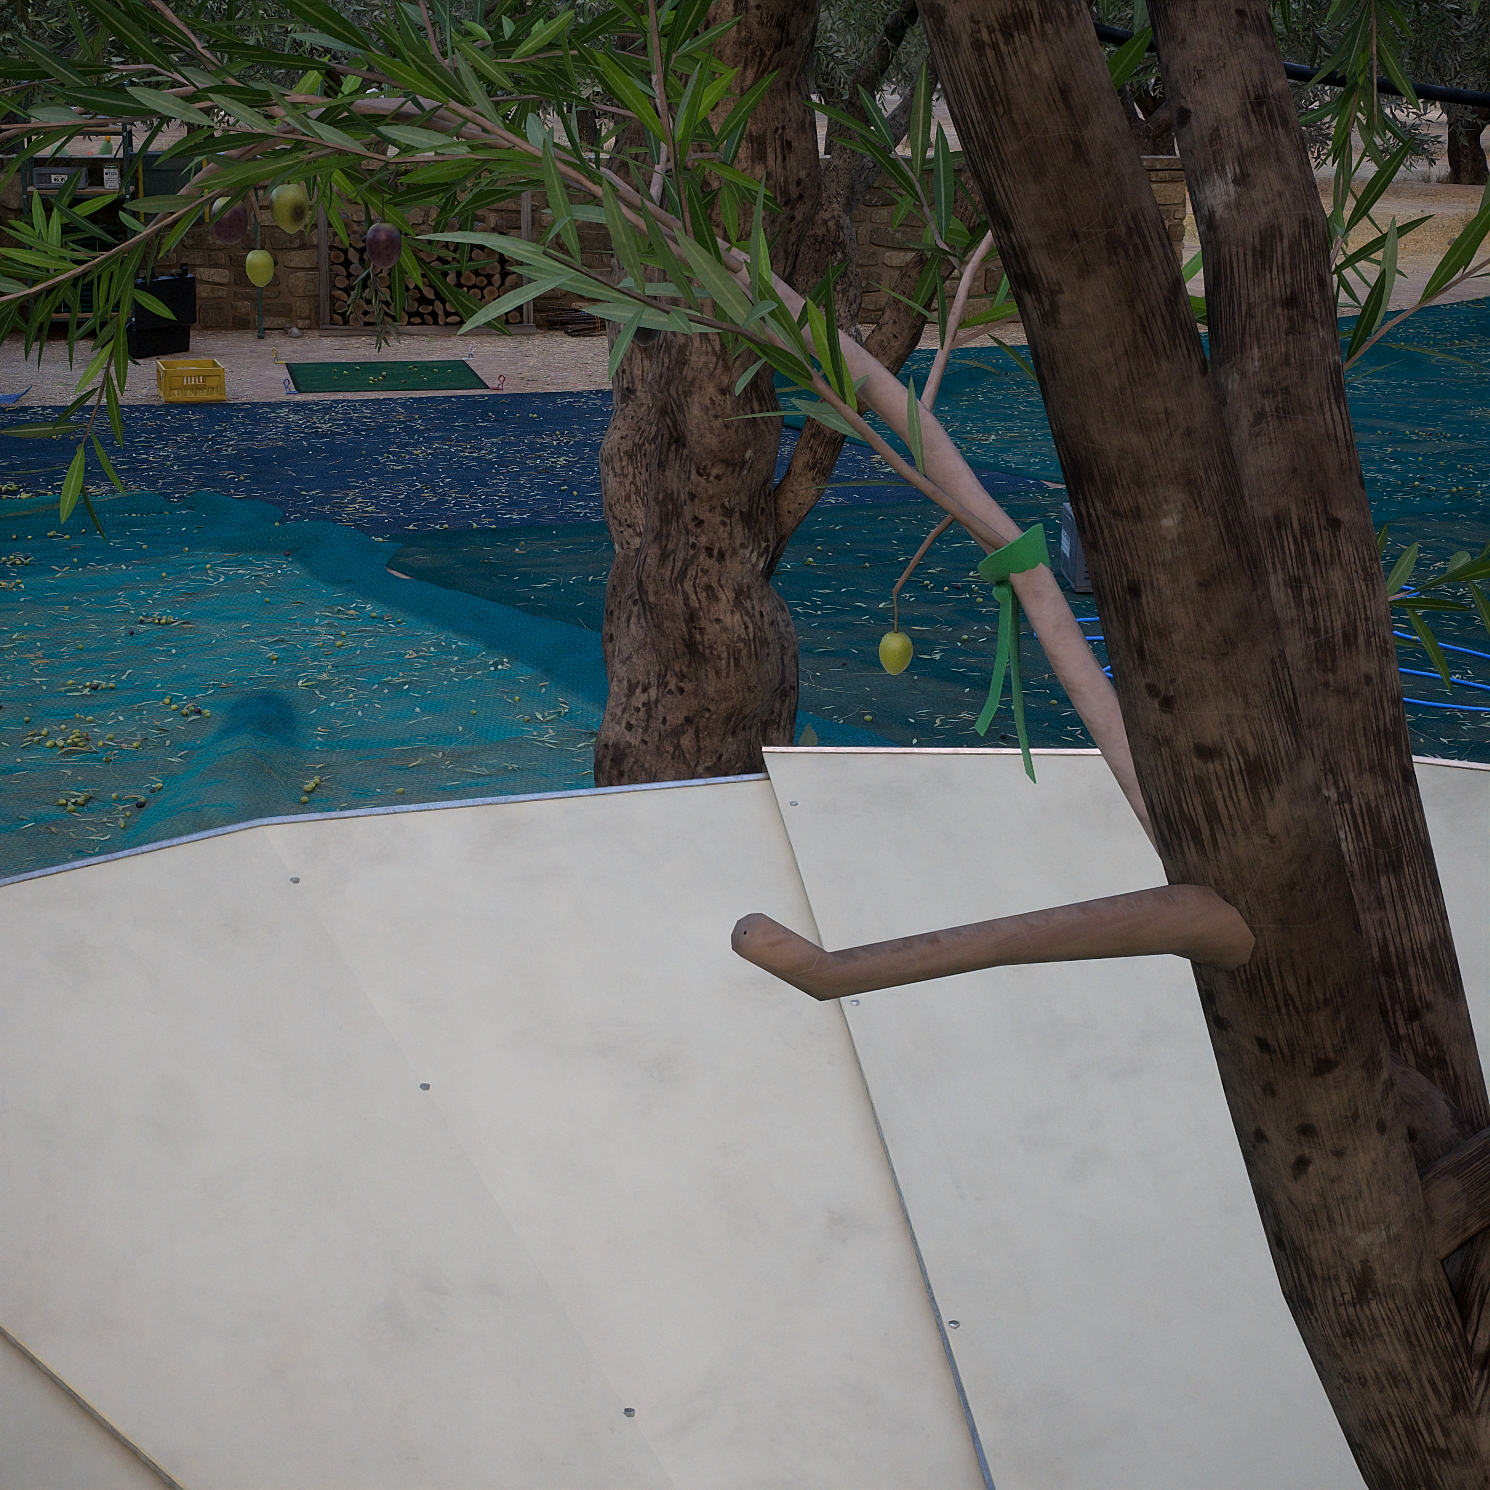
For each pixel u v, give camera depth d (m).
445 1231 1.886
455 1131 1.976
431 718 7.341
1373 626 1.018
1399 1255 0.902
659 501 4.438
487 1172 1.948
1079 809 2.318
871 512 10.567
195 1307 1.760
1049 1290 1.901
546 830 2.267
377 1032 2.043
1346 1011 0.865
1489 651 8.250
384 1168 1.921
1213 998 0.878
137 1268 1.773
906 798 2.328
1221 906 0.841
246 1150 1.895
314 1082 1.975
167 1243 1.799
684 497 4.383
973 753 2.375
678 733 4.504
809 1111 2.046
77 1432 1.664
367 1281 1.824
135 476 11.292
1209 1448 1.796
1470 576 1.183
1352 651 1.011
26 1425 1.653
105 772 6.807
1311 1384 1.838
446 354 15.658
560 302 17.113
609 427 4.752
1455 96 5.819
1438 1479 0.929
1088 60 0.761
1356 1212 0.893
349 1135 1.939
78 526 10.034
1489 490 11.191
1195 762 0.824
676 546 4.433
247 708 7.355
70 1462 1.640
